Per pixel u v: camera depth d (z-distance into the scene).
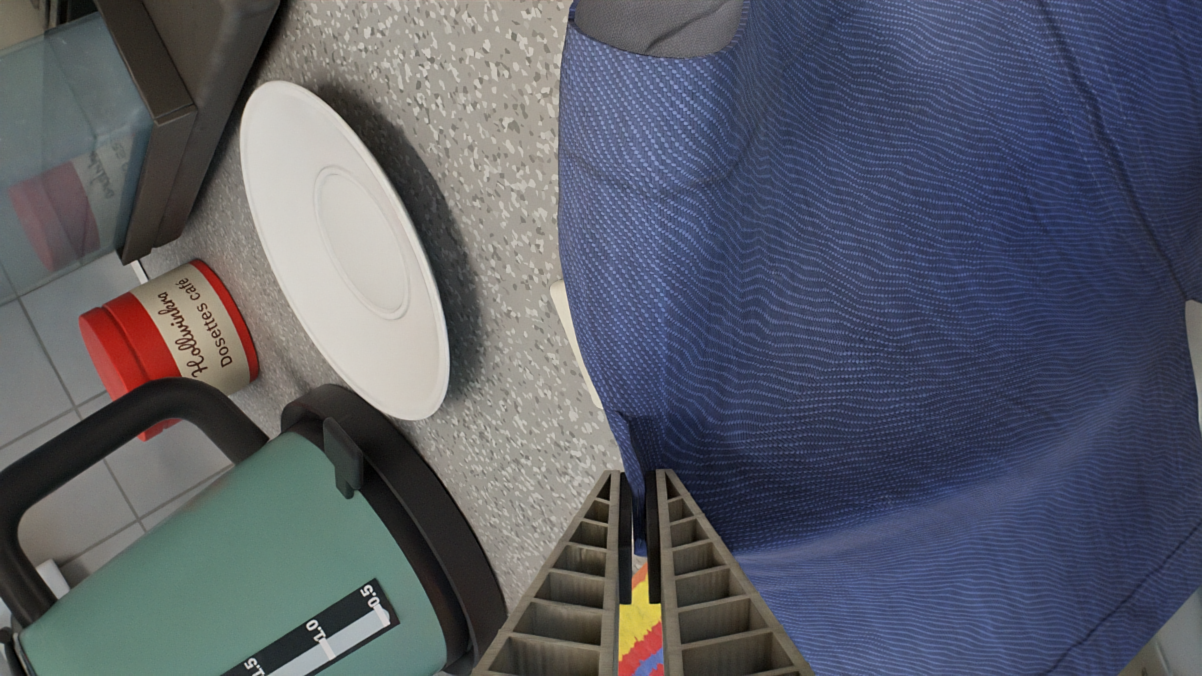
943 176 0.212
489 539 0.449
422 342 0.374
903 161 0.210
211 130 0.432
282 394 0.592
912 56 0.211
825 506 0.184
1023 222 0.216
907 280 0.208
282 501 0.446
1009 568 0.237
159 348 0.549
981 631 0.238
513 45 0.271
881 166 0.209
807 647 0.234
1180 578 0.273
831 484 0.188
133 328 0.546
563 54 0.162
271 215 0.423
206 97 0.392
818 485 0.187
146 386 0.473
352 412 0.474
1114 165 0.221
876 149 0.209
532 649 0.117
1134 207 0.229
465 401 0.398
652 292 0.170
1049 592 0.245
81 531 0.668
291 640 0.417
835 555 0.200
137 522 0.692
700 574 0.133
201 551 0.427
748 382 0.193
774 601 0.221
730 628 0.126
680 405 0.184
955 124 0.212
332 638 0.426
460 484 0.443
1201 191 0.243
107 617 0.401
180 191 0.491
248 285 0.546
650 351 0.175
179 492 0.714
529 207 0.302
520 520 0.413
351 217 0.385
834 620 0.228
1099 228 0.225
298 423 0.507
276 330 0.543
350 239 0.396
